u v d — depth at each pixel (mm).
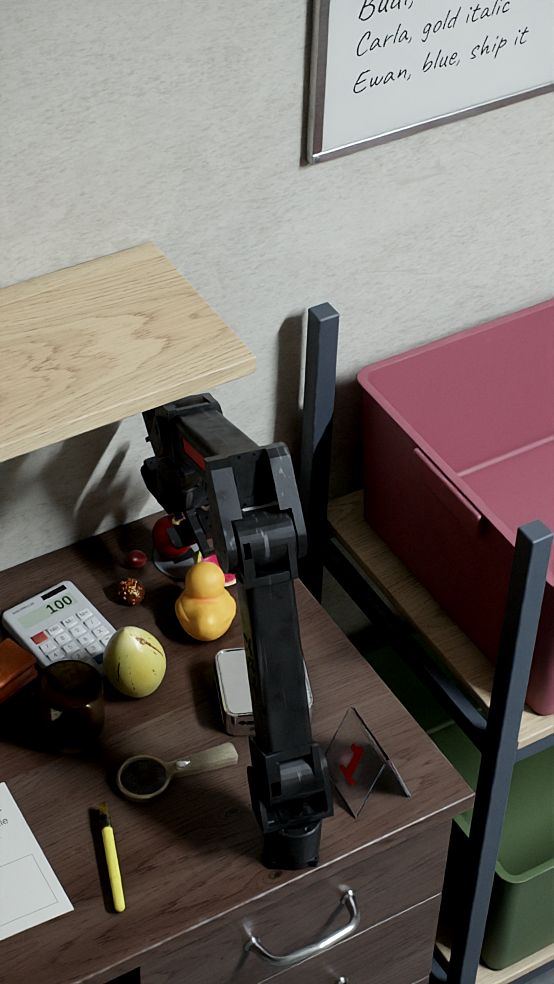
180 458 2142
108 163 2114
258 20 2102
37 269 2153
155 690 2275
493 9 2255
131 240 2199
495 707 2288
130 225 2184
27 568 2415
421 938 2366
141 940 2023
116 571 2416
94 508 2438
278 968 2226
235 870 2091
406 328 2540
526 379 2626
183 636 2339
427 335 2570
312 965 2264
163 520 2398
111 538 2459
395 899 2271
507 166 2451
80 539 2459
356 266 2418
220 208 2240
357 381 2444
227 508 1937
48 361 2047
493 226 2507
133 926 2035
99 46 2014
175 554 2404
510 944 2680
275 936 2177
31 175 2069
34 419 1978
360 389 2566
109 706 2255
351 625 2885
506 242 2539
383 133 2281
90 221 2150
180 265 2262
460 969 2634
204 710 2255
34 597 2352
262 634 1976
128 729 2230
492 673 2410
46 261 2152
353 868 2176
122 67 2045
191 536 2305
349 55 2183
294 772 2029
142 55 2049
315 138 2227
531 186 2498
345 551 2766
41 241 2131
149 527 2475
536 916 2664
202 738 2224
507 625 2195
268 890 2074
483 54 2291
